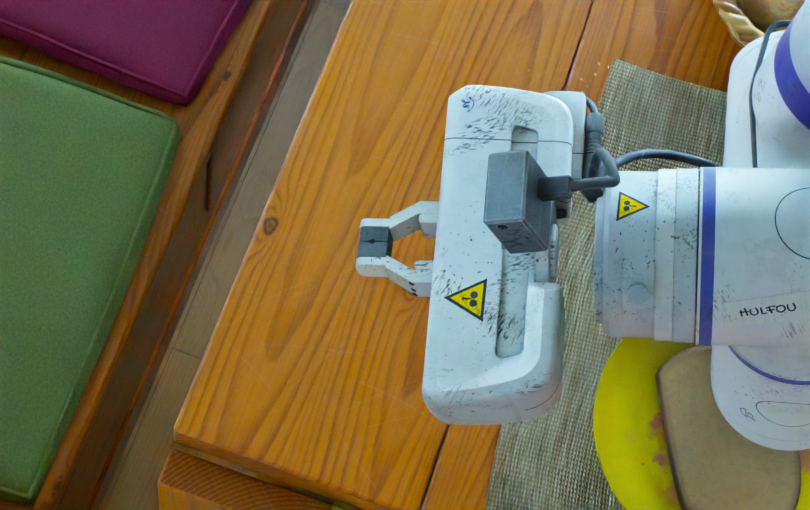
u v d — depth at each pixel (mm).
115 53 1500
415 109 1215
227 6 1536
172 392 1881
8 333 1387
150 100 1515
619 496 1102
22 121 1458
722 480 1114
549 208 920
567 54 1249
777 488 1115
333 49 1226
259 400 1117
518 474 1115
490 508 1104
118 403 1689
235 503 1118
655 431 1132
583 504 1113
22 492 1348
